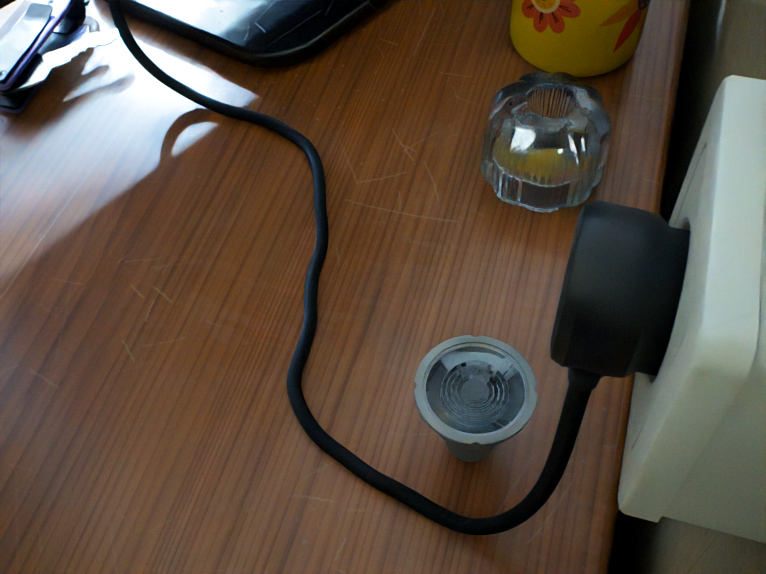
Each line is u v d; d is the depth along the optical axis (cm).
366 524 36.3
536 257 44.4
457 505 36.7
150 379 41.0
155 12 55.7
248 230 46.3
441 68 53.6
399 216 46.5
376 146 49.7
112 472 38.2
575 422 25.9
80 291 44.3
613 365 20.2
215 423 39.5
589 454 37.8
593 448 38.0
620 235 19.3
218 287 44.1
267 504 37.0
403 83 52.9
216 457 38.4
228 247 45.7
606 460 37.6
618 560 46.7
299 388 39.7
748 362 15.2
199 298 43.7
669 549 33.4
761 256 16.3
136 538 36.4
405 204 47.0
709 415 16.6
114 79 54.2
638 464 19.4
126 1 56.7
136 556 35.9
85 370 41.4
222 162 49.4
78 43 53.7
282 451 38.5
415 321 42.4
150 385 40.8
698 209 18.8
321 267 44.2
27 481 38.1
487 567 35.0
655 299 18.9
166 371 41.2
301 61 53.6
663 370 18.7
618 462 37.6
